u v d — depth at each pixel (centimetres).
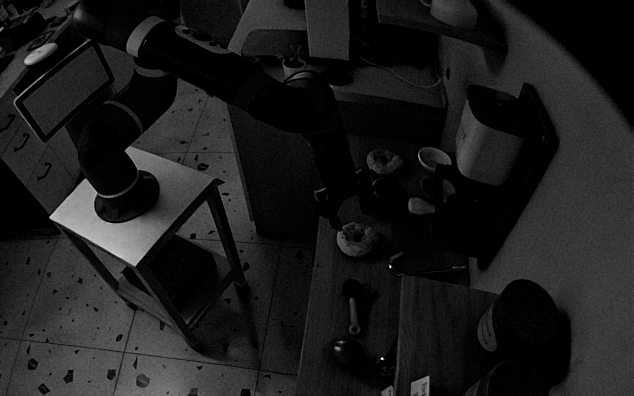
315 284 90.9
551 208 44.2
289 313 186.4
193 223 205.4
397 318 86.3
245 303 190.6
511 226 59.7
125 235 120.1
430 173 93.4
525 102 42.9
